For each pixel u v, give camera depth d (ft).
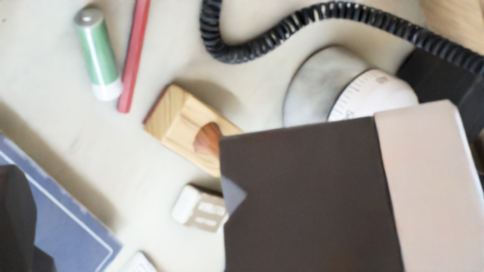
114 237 2.212
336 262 0.222
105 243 2.201
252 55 2.295
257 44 2.308
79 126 2.094
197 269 2.551
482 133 3.095
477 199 0.229
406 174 0.237
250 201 0.238
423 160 0.239
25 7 1.884
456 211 0.227
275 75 2.438
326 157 0.244
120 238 2.317
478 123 2.773
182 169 2.358
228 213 0.252
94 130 2.126
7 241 0.252
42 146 2.051
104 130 2.145
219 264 2.603
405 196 0.232
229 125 2.285
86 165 2.152
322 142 0.248
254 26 2.317
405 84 2.447
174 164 2.333
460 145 0.241
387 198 0.233
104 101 2.111
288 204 0.235
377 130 0.250
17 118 1.980
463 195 0.230
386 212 0.230
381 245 0.223
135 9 2.053
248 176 0.243
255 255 0.226
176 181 2.362
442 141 0.242
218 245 2.567
